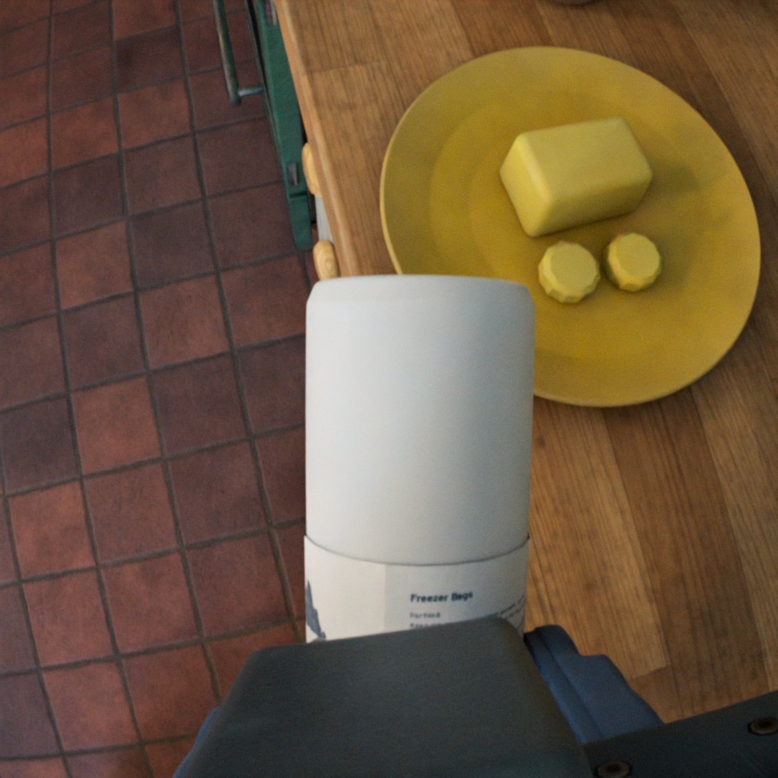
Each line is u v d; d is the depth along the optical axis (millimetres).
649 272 261
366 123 288
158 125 1299
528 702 51
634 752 74
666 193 283
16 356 1169
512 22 308
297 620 1096
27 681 1033
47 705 1026
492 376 132
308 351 146
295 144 841
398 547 132
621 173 250
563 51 286
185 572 1102
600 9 315
